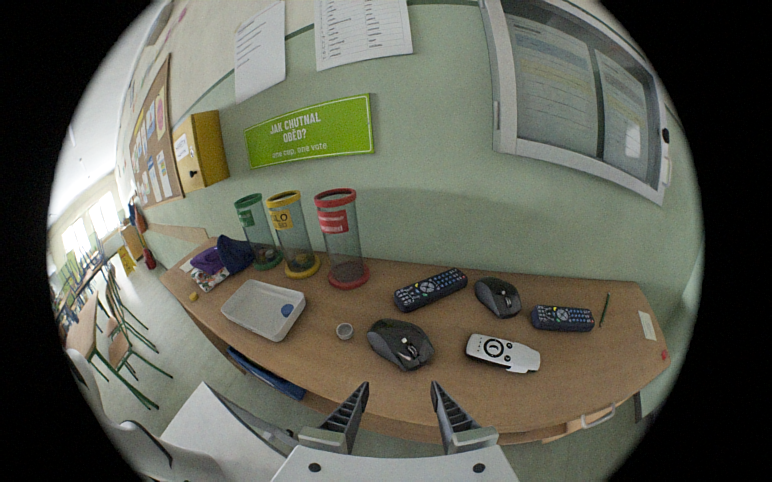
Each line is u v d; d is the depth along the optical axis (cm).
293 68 33.6
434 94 30.5
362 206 48.1
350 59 30.1
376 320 34.2
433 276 42.8
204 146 43.5
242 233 69.9
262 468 18.9
